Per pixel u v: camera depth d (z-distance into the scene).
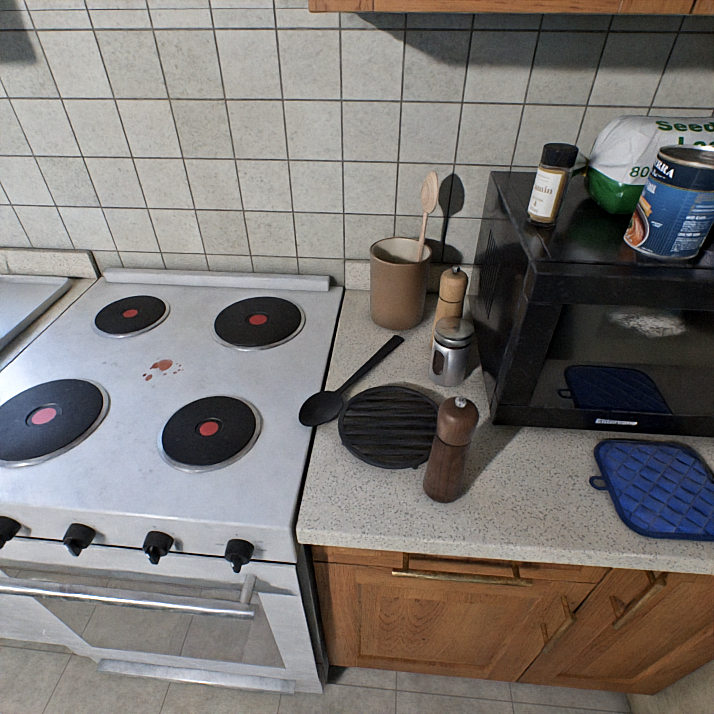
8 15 0.755
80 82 0.814
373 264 0.847
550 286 0.532
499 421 0.689
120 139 0.875
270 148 0.864
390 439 0.694
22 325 0.908
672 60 0.718
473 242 0.953
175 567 0.669
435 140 0.829
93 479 0.629
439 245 0.965
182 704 1.147
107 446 0.676
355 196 0.911
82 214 0.988
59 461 0.653
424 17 0.711
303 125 0.832
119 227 1.001
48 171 0.929
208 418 0.712
